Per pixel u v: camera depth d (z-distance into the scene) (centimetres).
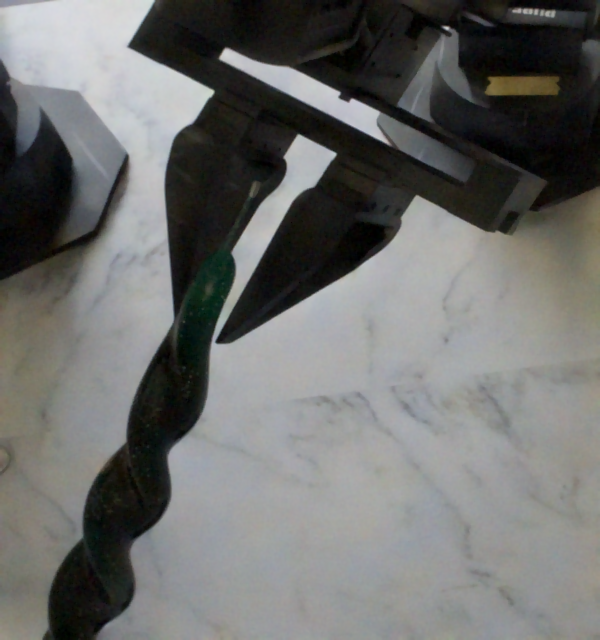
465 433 94.5
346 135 44.7
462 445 94.0
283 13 35.3
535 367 97.1
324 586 88.9
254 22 35.6
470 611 88.0
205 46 48.6
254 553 90.1
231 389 96.6
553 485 92.5
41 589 88.9
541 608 88.1
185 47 47.1
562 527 90.9
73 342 98.6
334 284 101.0
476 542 90.4
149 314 99.8
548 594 88.5
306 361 97.7
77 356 98.0
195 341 46.9
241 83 45.8
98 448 94.1
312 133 45.3
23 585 89.0
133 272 101.7
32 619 87.8
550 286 100.8
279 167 49.4
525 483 92.5
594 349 98.1
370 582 89.0
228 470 93.2
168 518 91.4
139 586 89.0
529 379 96.6
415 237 103.1
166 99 110.1
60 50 112.9
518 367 97.4
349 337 98.7
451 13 42.7
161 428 48.3
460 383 96.5
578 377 96.6
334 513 91.5
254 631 87.4
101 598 50.9
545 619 87.7
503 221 45.7
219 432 94.6
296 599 88.5
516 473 92.9
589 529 90.8
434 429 94.7
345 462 93.4
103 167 105.5
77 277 101.5
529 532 90.7
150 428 48.0
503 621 87.6
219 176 45.7
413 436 94.4
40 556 90.0
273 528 91.0
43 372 97.4
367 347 98.3
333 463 93.4
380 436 94.4
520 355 97.9
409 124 42.6
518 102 99.4
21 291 100.9
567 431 94.5
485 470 93.1
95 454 93.8
